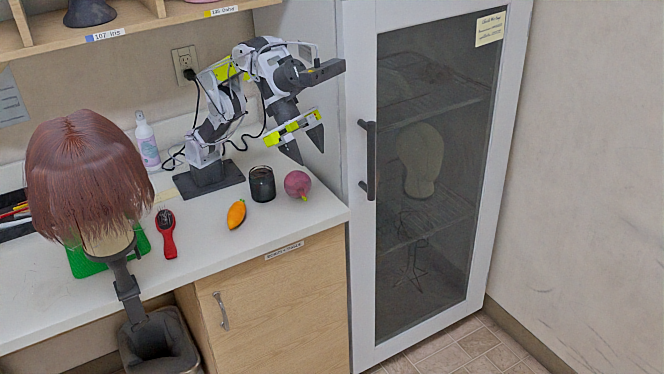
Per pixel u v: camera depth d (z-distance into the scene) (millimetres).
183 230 1302
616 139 1371
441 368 1943
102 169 867
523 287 1896
